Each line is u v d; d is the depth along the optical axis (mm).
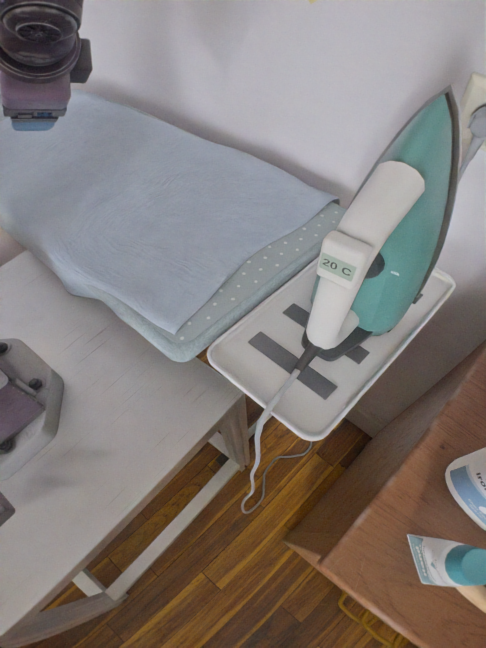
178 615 915
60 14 194
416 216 294
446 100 252
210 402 564
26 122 330
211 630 894
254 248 505
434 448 362
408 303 402
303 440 1202
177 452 521
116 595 835
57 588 436
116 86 841
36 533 453
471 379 406
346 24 420
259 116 623
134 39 684
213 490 989
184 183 588
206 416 551
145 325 436
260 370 415
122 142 662
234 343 435
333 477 1135
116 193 575
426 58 390
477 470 288
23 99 274
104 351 614
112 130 688
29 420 489
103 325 644
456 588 289
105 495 486
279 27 479
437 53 378
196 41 591
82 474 501
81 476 499
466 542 311
